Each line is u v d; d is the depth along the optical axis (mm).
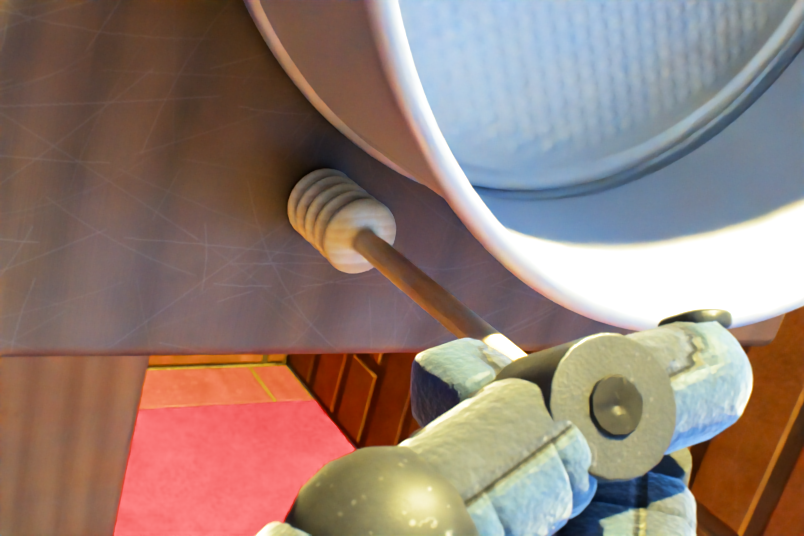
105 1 223
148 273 258
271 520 949
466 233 305
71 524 631
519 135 297
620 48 302
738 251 277
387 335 307
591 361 116
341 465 108
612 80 306
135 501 922
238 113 251
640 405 116
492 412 113
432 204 294
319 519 103
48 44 220
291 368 1245
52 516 621
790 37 334
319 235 255
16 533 613
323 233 255
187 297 266
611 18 295
